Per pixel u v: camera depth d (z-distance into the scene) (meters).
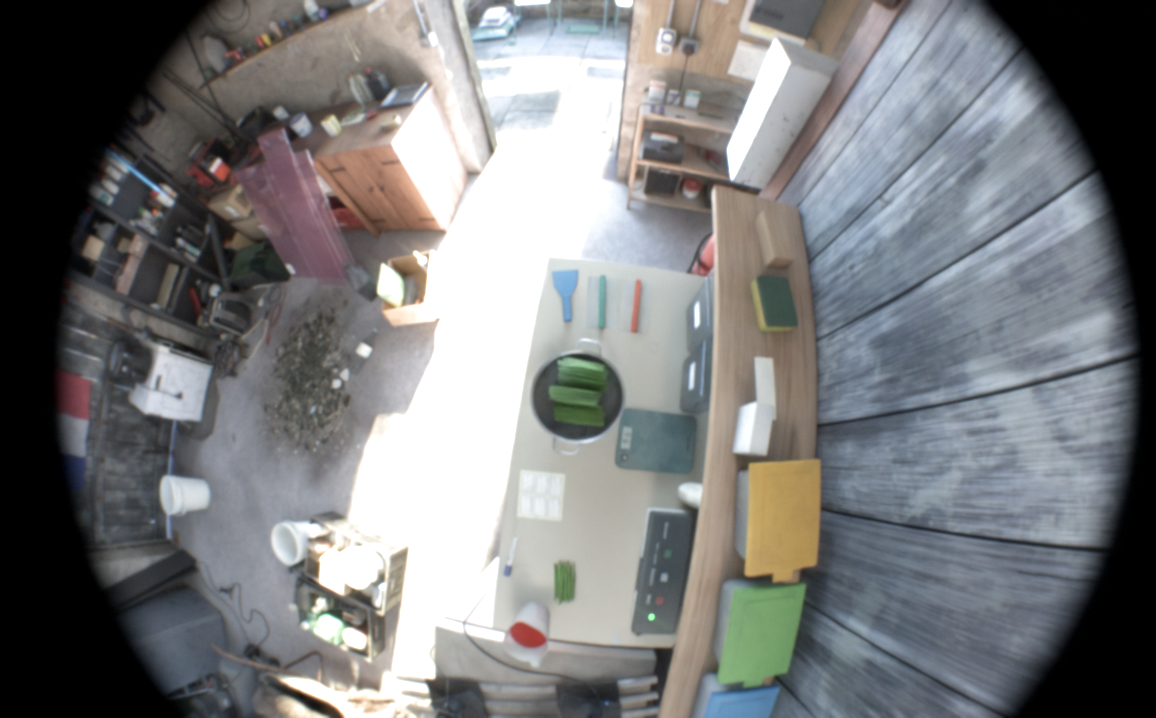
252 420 1.776
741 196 0.613
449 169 1.894
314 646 1.437
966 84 0.158
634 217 2.159
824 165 0.505
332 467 1.745
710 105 1.436
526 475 0.926
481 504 1.744
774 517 0.404
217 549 1.516
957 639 0.154
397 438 1.805
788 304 0.526
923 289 0.299
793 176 0.635
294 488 1.695
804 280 0.574
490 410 1.859
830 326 0.508
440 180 1.827
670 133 1.677
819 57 0.444
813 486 0.415
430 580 1.629
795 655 0.392
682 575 0.811
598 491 0.924
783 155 0.658
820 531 0.445
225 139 1.261
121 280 0.828
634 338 1.022
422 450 1.796
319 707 1.075
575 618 0.838
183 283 1.516
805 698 0.321
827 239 0.518
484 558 1.677
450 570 1.651
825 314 0.525
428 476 1.765
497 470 1.788
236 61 0.710
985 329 0.208
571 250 2.088
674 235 2.136
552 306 1.038
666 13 0.965
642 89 1.444
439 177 1.805
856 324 0.437
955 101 0.185
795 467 0.421
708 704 0.344
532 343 1.011
